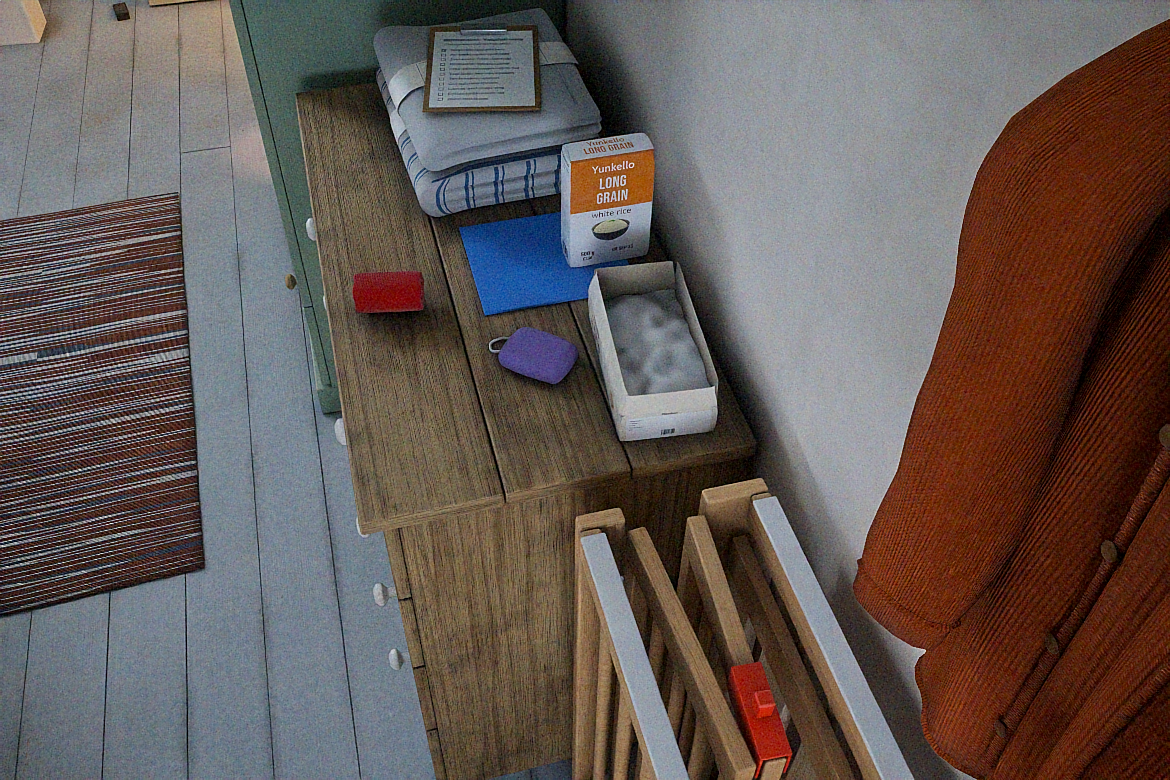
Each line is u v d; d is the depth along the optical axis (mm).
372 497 1172
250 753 1847
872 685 1080
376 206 1531
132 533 2155
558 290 1404
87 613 2033
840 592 1118
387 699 1919
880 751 900
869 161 889
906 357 888
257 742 1861
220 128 3167
